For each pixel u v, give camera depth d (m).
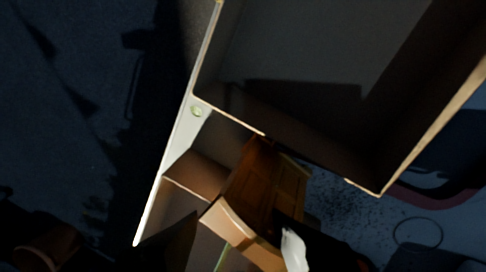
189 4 1.006
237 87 0.335
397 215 0.349
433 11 0.256
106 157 1.411
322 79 0.305
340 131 0.322
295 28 0.293
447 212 0.330
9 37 1.282
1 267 2.170
